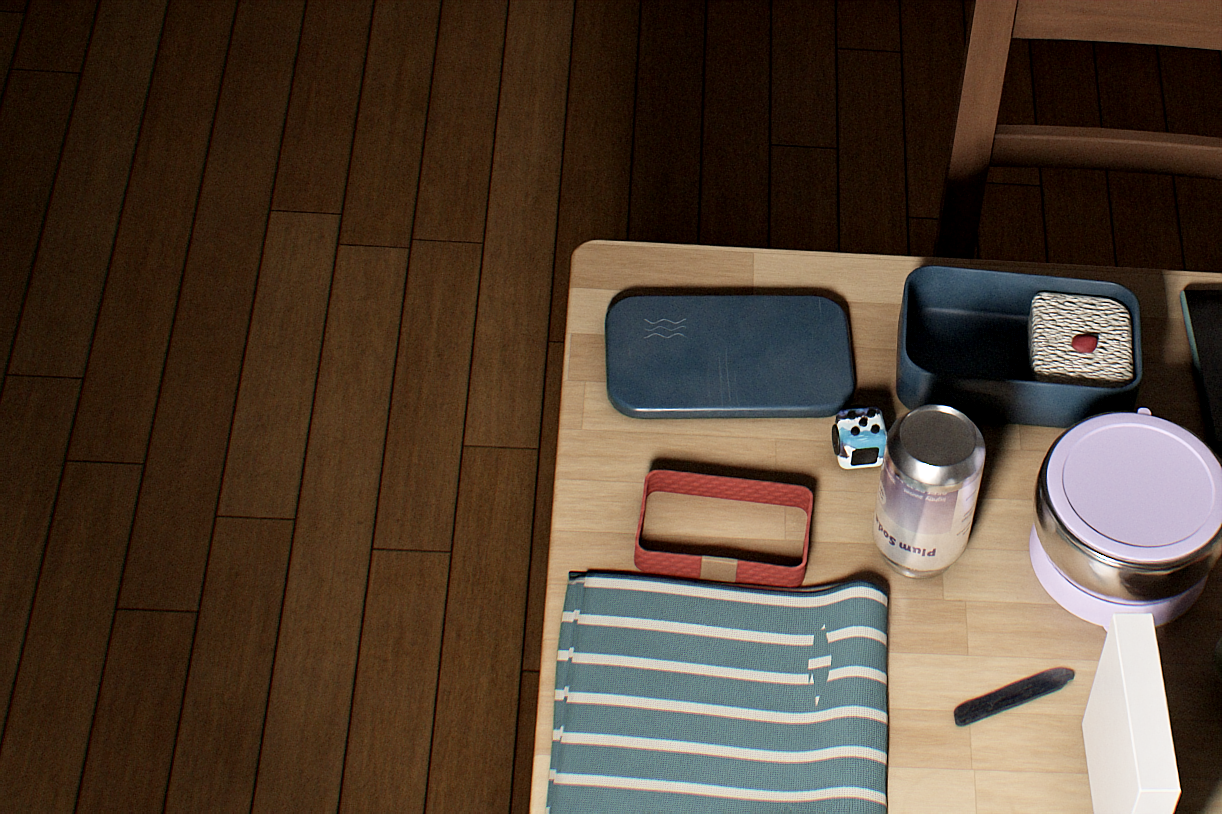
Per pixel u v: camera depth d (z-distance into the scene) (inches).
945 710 71.67
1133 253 121.32
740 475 76.10
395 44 125.05
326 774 99.49
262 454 108.78
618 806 68.47
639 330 78.55
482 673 103.08
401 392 111.62
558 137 122.24
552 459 110.18
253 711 100.91
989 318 80.80
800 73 126.68
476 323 114.52
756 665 71.77
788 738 70.37
